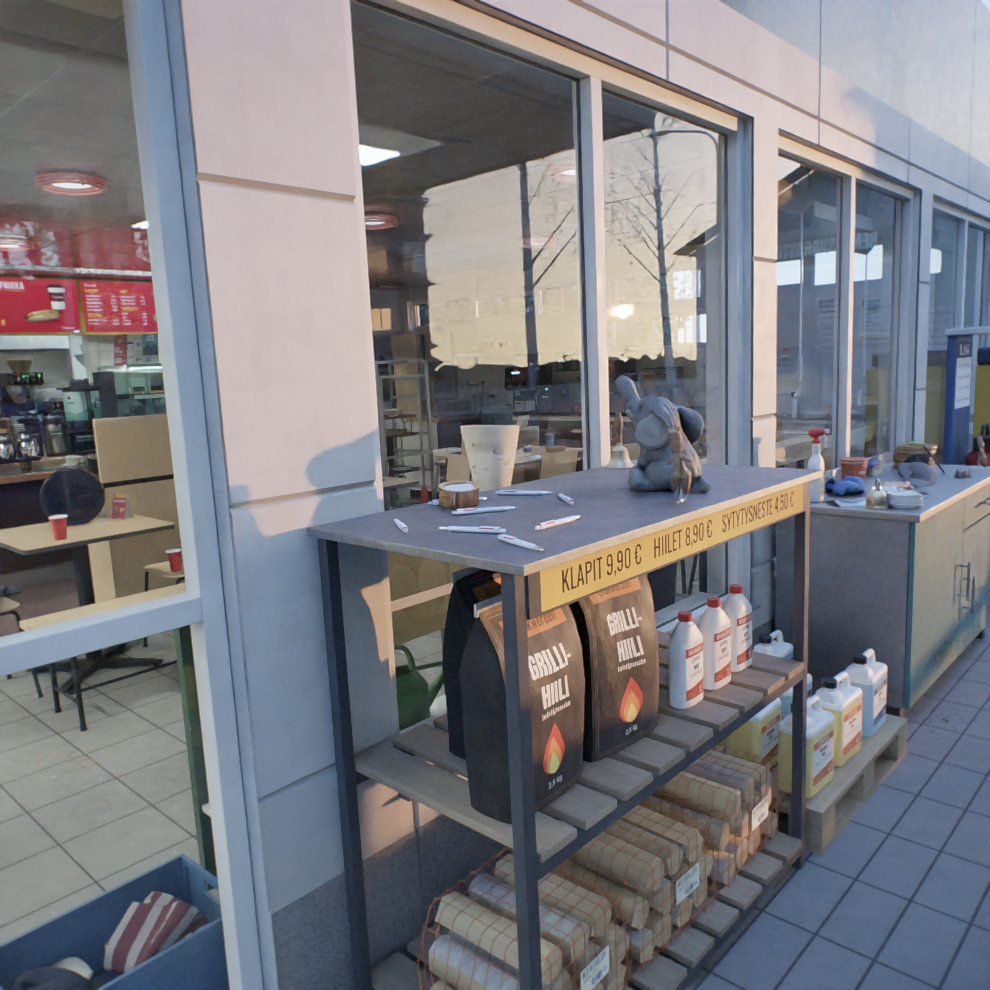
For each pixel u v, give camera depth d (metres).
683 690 1.896
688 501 1.731
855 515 3.017
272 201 1.544
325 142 1.621
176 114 1.456
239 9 1.468
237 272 1.502
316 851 1.731
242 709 1.615
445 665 1.711
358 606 1.767
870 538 3.011
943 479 3.600
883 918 2.060
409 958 1.889
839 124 3.515
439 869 2.014
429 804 1.563
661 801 2.139
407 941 1.950
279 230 1.559
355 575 1.755
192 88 1.415
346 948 1.812
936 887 2.168
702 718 1.857
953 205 4.979
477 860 2.116
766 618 3.329
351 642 1.760
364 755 1.754
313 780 1.714
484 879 1.759
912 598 2.942
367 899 1.847
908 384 4.603
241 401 1.527
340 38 1.629
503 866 1.812
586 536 1.429
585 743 1.676
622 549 1.485
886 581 2.994
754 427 3.122
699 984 1.871
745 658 2.131
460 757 1.722
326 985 1.777
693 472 1.842
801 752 2.215
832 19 3.381
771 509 1.944
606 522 1.545
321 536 1.604
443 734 1.837
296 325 1.602
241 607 1.558
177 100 1.446
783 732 2.396
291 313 1.592
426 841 1.973
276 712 1.633
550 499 1.839
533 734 1.453
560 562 1.309
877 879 2.212
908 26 4.065
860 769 2.536
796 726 2.213
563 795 1.554
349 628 1.753
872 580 3.028
